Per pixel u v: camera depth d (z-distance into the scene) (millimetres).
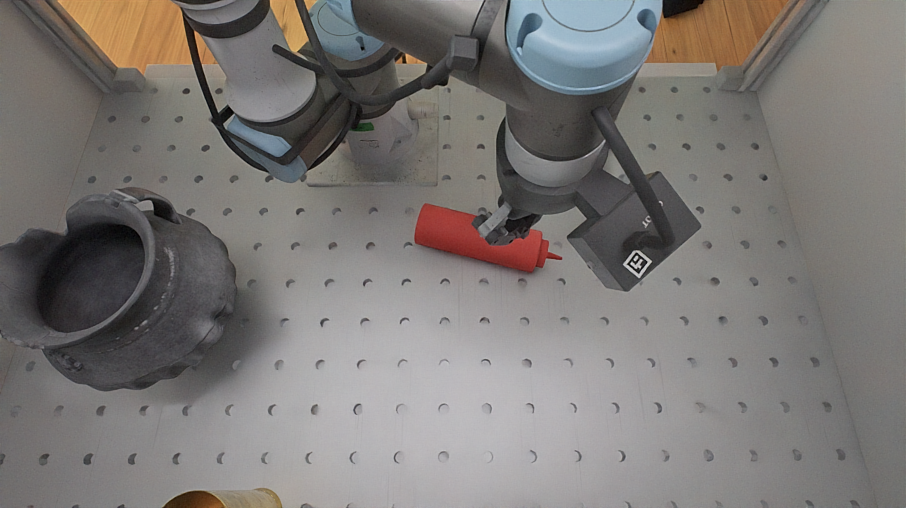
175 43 1825
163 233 496
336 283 649
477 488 556
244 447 572
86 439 575
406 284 661
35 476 559
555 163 286
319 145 540
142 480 558
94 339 446
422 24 233
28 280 459
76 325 544
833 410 589
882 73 540
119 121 748
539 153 280
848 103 588
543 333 624
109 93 768
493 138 738
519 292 645
